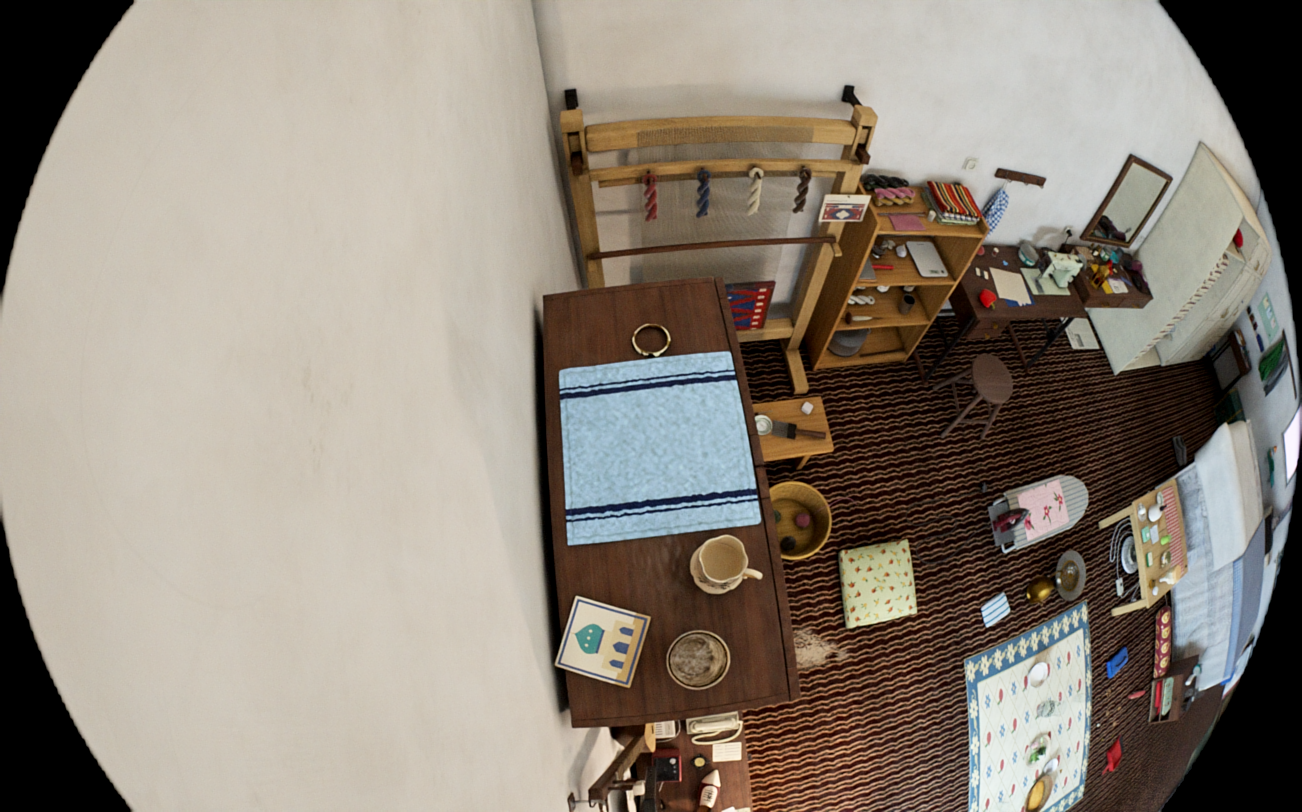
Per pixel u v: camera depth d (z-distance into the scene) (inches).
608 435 36.32
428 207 18.02
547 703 26.90
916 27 50.95
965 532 98.90
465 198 23.24
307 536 8.87
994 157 72.80
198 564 5.35
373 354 13.17
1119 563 90.27
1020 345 118.70
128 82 2.64
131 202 3.83
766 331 107.61
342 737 7.85
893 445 108.22
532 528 31.83
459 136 22.02
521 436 32.28
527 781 19.28
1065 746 71.42
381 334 13.77
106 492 3.54
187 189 5.21
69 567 2.39
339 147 10.70
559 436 36.57
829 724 84.19
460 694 15.09
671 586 32.15
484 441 23.85
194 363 5.88
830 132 62.37
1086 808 58.30
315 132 9.35
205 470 5.98
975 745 77.43
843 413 111.77
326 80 9.34
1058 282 89.78
